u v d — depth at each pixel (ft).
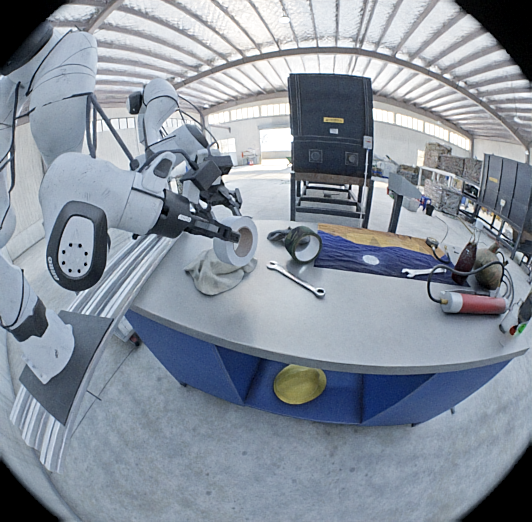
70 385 0.597
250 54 23.071
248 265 1.859
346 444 2.024
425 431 1.620
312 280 1.691
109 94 20.453
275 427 2.530
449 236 8.707
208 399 3.031
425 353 0.873
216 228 0.926
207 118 60.736
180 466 1.751
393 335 1.072
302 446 2.156
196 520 0.798
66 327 0.911
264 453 2.102
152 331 1.878
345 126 6.903
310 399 2.446
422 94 23.828
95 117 0.465
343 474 1.526
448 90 14.411
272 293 1.581
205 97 42.427
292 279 1.725
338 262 1.907
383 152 49.303
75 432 1.511
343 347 1.075
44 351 0.572
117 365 3.438
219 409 2.858
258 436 2.393
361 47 15.209
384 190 20.992
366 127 6.460
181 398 2.997
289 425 2.541
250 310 1.430
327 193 16.091
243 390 2.410
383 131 45.095
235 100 52.191
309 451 2.053
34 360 0.478
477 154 27.624
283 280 1.721
